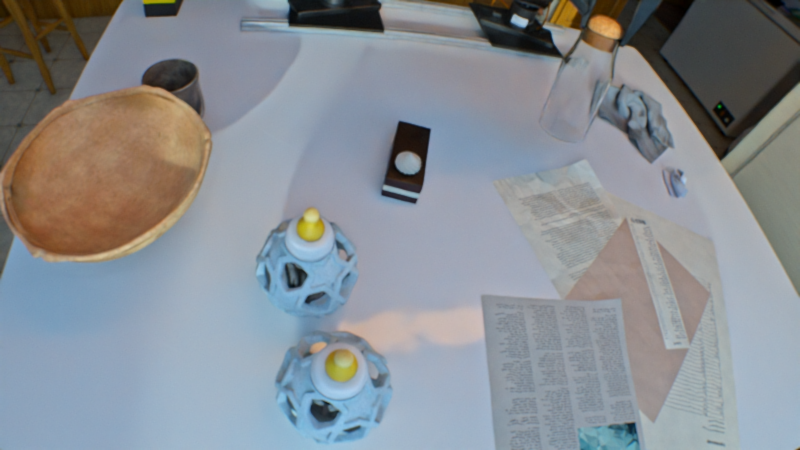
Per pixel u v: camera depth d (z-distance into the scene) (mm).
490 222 608
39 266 406
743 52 2302
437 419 434
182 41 687
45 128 392
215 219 506
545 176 694
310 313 421
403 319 492
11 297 375
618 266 618
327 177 585
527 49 885
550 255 599
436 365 469
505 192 649
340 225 546
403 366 460
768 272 718
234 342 429
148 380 380
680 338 567
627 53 1100
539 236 615
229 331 434
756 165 1039
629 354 533
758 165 1033
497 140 717
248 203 531
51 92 1425
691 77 2754
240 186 543
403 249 548
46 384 341
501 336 508
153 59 645
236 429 379
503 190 651
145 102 460
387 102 706
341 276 414
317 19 765
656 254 655
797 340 630
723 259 699
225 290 459
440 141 681
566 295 566
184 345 412
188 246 477
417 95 736
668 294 610
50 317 380
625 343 537
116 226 408
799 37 1939
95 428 335
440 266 546
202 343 419
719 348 575
